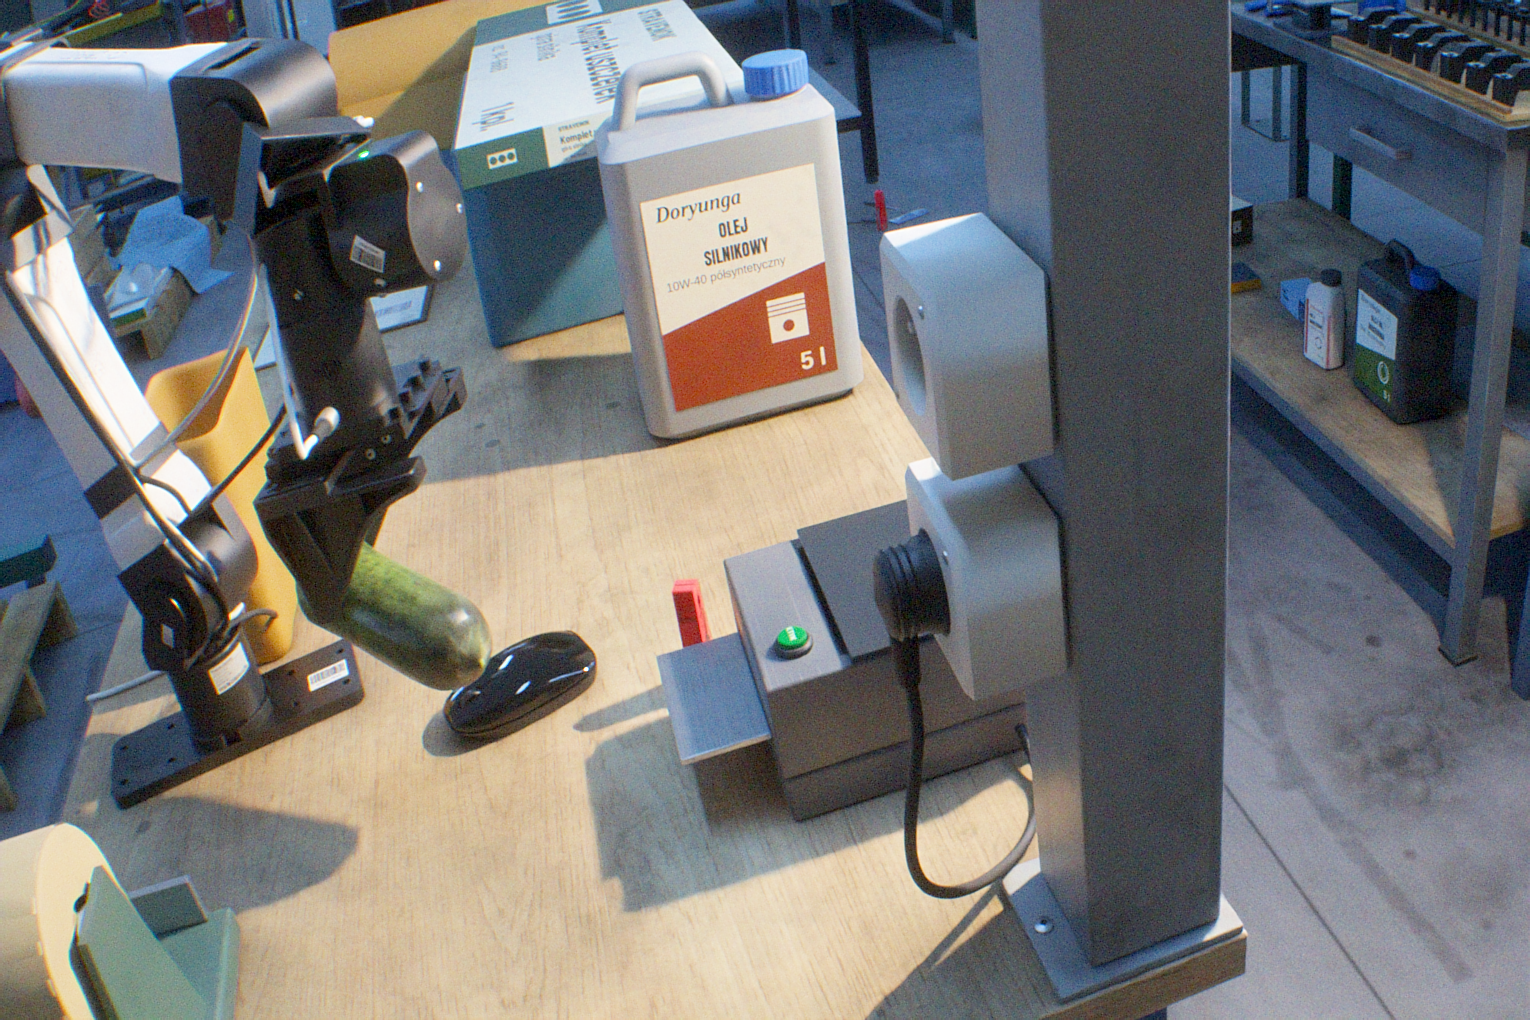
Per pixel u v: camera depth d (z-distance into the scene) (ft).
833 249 3.434
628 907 2.184
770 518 3.176
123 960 1.590
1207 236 1.536
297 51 1.882
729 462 3.406
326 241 1.954
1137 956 2.065
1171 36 1.399
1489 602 7.666
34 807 6.415
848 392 3.691
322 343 1.997
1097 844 1.918
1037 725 2.000
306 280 1.944
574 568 3.036
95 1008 1.510
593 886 2.222
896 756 2.367
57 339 2.019
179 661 2.309
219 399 2.886
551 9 5.025
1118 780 1.876
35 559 7.697
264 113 1.764
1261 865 6.113
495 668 2.602
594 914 2.169
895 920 2.161
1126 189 1.464
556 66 3.989
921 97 16.958
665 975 2.064
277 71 1.816
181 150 1.788
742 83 3.527
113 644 7.782
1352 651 7.356
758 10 14.321
